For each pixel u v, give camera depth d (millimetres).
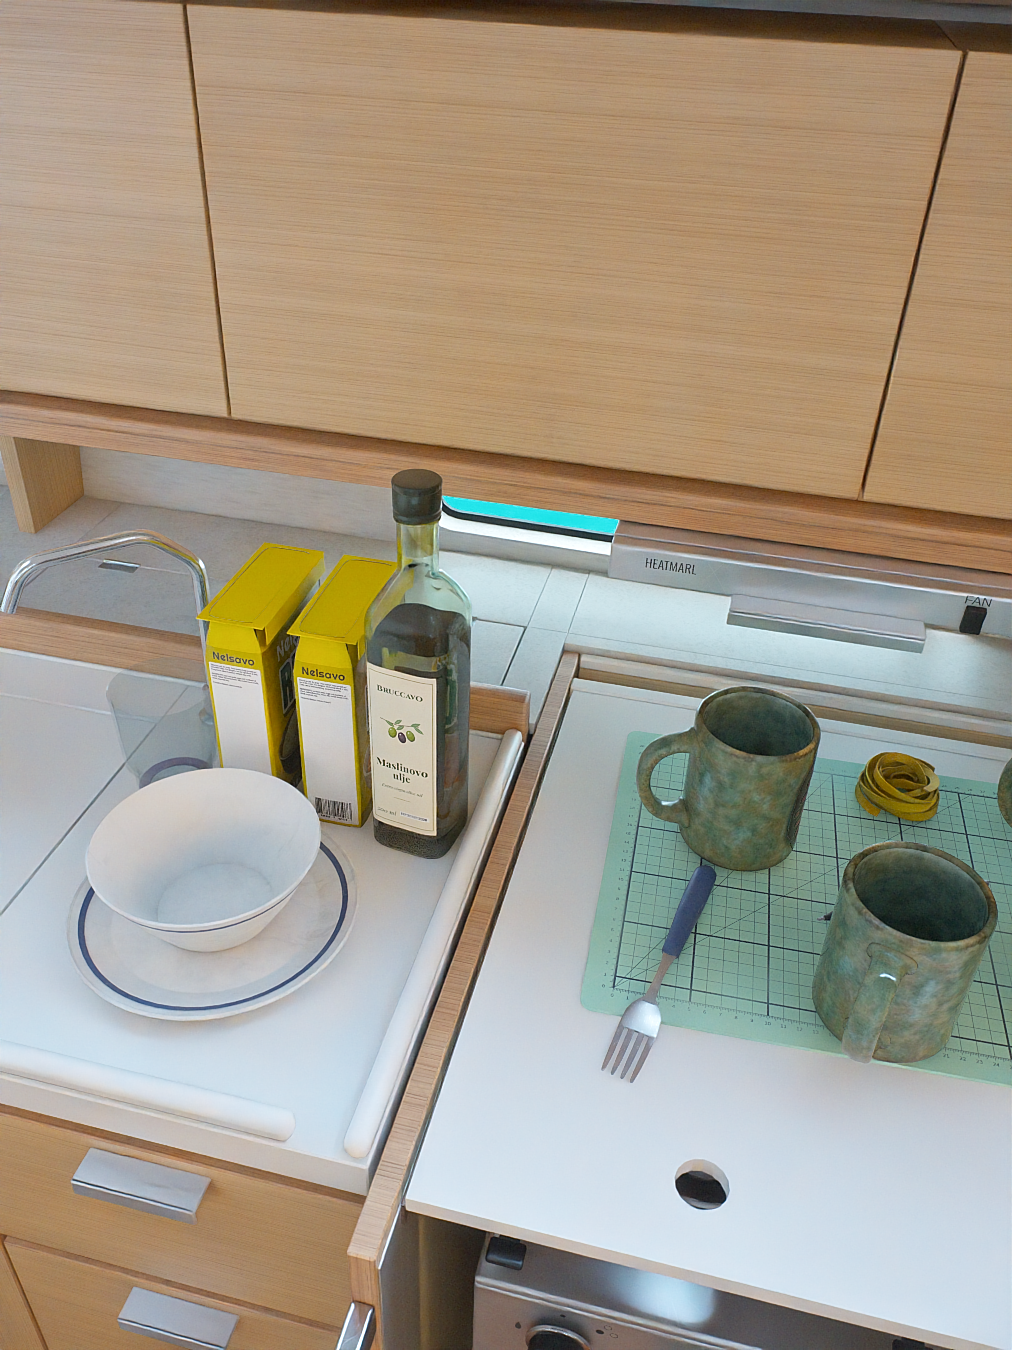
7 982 729
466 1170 633
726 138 753
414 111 790
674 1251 599
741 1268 593
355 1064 687
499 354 873
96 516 1251
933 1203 626
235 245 874
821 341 810
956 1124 667
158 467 1257
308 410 939
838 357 814
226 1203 697
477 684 950
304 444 947
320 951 741
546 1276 668
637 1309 654
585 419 885
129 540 841
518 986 740
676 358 842
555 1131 655
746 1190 629
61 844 834
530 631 1085
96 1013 712
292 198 844
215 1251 736
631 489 898
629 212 793
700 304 816
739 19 858
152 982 724
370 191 827
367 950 761
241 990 719
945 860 691
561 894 810
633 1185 629
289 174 834
